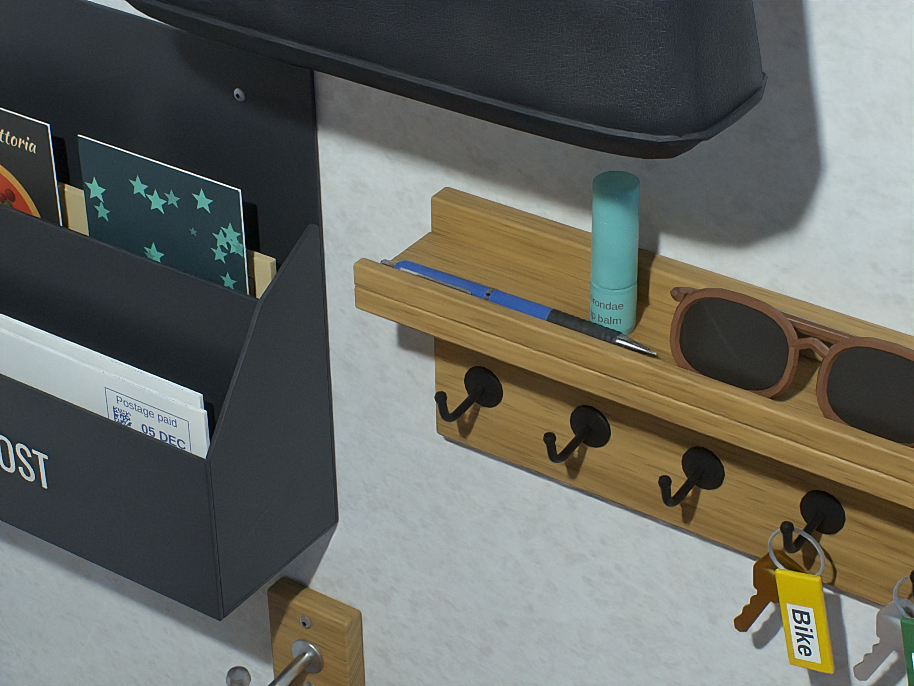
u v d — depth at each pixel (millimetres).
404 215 1086
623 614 1127
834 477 908
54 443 1163
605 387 957
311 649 1258
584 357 956
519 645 1183
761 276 978
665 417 945
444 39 818
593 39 783
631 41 777
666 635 1116
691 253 995
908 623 969
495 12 799
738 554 1063
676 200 986
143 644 1385
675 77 779
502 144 1029
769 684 1090
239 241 1108
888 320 951
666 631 1115
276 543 1173
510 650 1189
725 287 978
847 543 1000
